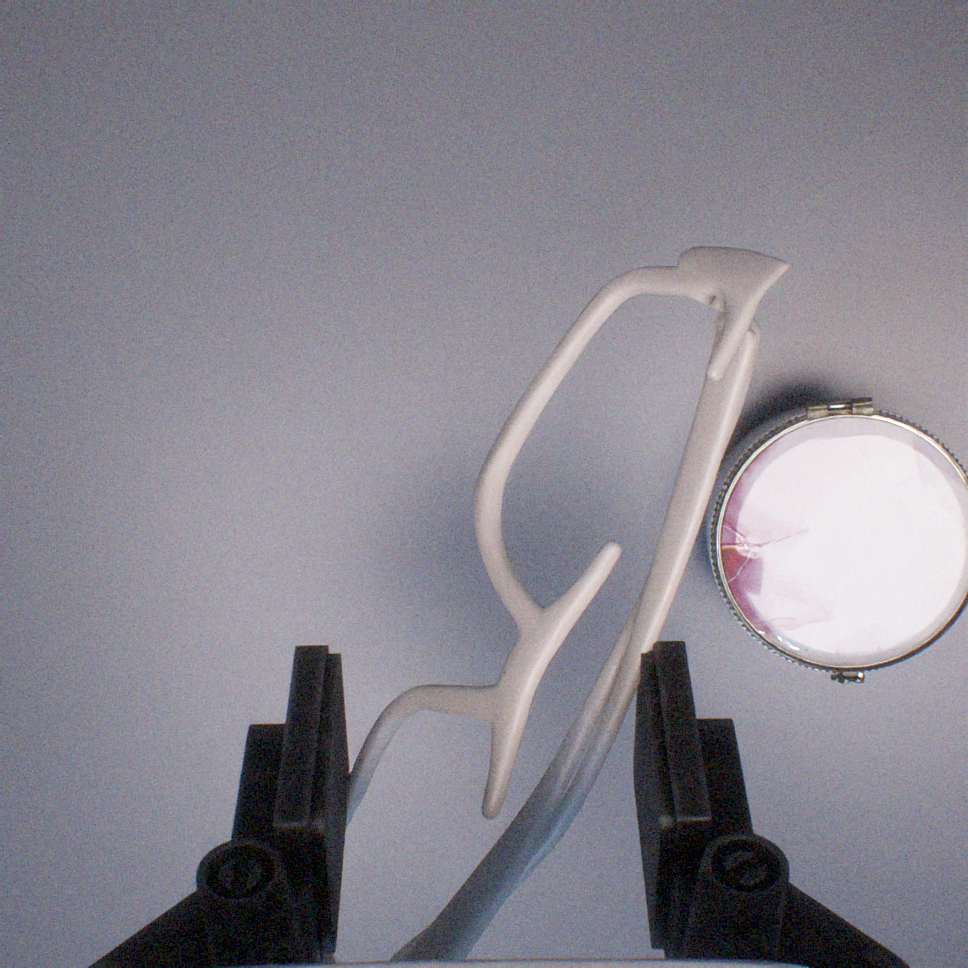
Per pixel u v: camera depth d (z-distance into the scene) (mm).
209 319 452
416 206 447
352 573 457
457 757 460
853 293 446
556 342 449
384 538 456
